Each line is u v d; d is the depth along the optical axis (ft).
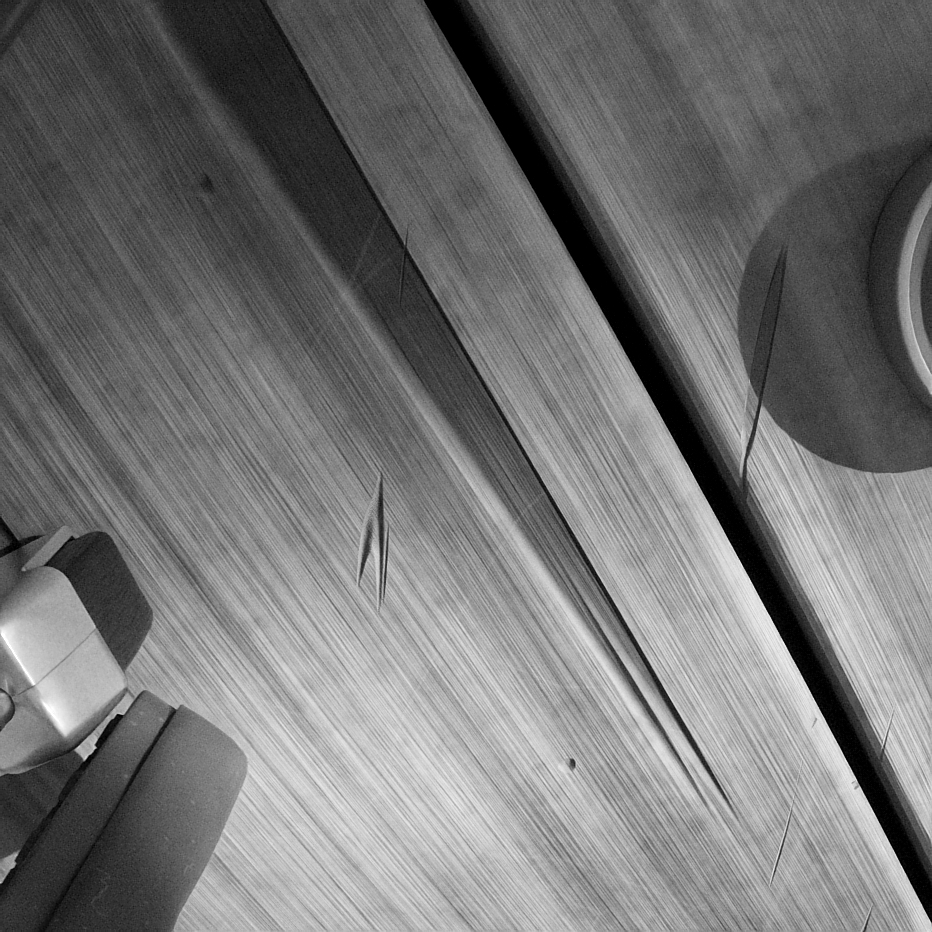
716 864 0.392
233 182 0.277
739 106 0.291
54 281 0.278
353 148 0.279
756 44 0.285
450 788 0.363
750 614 0.356
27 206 0.268
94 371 0.290
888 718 0.380
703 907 0.400
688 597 0.348
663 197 0.299
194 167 0.273
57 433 0.295
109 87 0.259
